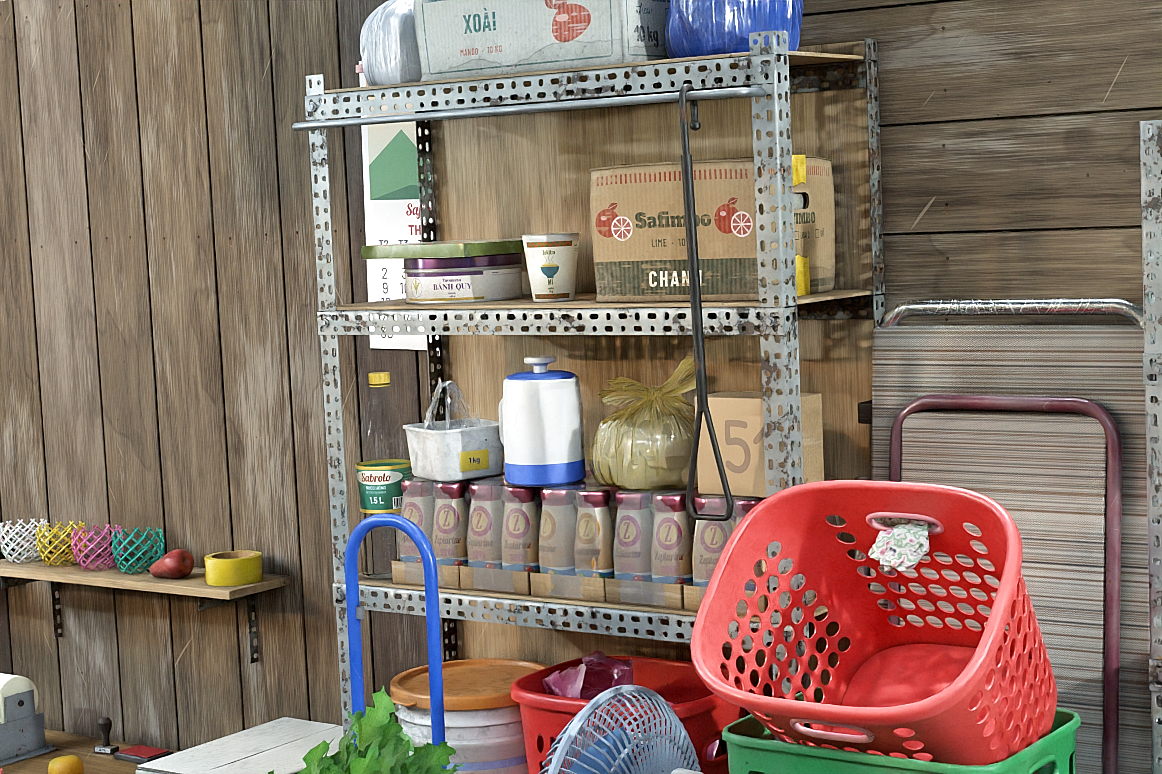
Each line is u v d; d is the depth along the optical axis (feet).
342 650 10.915
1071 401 8.892
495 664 11.437
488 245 10.437
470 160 11.342
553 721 10.164
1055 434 8.938
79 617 13.636
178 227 12.732
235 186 12.417
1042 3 9.378
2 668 14.149
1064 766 8.245
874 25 9.872
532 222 11.142
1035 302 9.077
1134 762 8.824
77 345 13.375
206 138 12.519
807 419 9.425
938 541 8.399
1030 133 9.470
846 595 8.873
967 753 7.891
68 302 13.383
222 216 12.506
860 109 9.943
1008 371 9.139
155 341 12.953
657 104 10.606
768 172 9.409
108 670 13.523
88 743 13.507
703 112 10.452
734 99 10.340
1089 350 8.922
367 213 11.811
